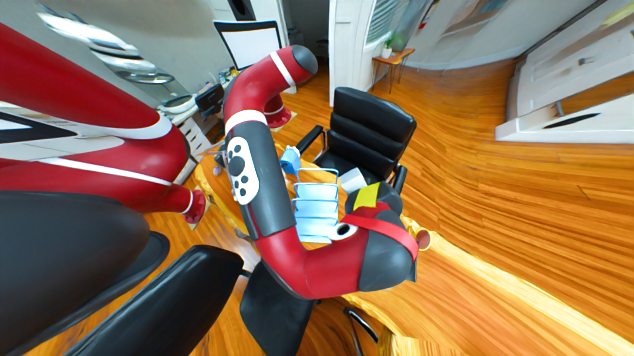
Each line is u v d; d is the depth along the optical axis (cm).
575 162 144.0
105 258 8.0
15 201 7.6
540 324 38.8
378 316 37.2
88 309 12.3
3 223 6.9
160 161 34.1
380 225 15.7
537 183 133.0
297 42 337.1
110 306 104.7
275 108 77.6
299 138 184.3
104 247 7.8
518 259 101.4
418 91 255.8
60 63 23.6
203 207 60.9
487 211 118.6
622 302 96.3
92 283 8.6
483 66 290.7
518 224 113.4
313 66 26.2
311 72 27.5
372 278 12.3
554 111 155.2
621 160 143.3
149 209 38.8
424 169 151.1
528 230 111.4
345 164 100.5
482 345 36.1
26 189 27.9
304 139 90.3
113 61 104.5
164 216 138.9
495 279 41.7
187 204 51.7
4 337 7.8
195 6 138.5
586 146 153.3
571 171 139.0
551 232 111.4
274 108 77.3
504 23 272.8
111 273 9.1
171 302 35.8
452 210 120.8
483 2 258.5
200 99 113.0
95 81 25.0
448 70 311.5
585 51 188.8
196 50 144.6
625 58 159.2
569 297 94.7
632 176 135.2
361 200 23.1
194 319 41.9
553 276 98.6
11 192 27.7
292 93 241.9
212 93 120.0
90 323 102.5
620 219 118.0
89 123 26.6
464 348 35.6
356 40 117.8
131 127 27.9
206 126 208.3
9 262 6.7
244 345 83.2
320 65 321.4
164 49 132.8
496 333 37.1
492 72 269.5
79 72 24.4
